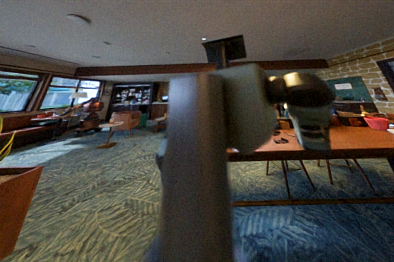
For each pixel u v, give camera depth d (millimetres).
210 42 469
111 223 826
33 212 926
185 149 192
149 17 1490
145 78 4438
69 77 3514
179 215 169
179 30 1808
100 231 779
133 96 5292
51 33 1777
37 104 2847
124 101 4764
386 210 854
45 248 699
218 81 248
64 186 1192
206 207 155
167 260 164
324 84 235
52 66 3152
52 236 759
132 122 2778
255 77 248
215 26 1732
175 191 184
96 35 1874
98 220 849
